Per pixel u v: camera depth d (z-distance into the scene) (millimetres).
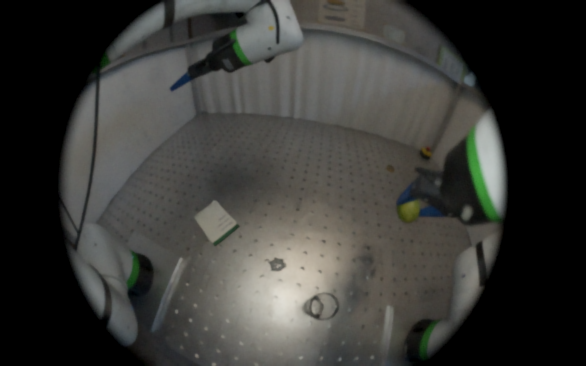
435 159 835
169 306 315
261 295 375
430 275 366
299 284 405
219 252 452
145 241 424
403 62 566
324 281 402
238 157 755
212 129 957
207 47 750
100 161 446
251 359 250
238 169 698
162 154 791
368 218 541
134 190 600
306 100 941
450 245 427
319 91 882
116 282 172
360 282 392
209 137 889
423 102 680
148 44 723
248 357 253
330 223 530
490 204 53
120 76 394
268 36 225
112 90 387
